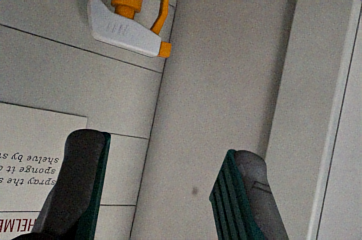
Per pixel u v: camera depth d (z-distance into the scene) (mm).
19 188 490
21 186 492
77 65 524
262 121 463
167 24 614
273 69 463
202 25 568
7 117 471
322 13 409
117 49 561
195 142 541
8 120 472
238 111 492
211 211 500
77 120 530
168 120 591
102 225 580
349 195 426
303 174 396
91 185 104
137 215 610
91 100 544
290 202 402
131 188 607
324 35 403
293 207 398
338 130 393
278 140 424
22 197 494
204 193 513
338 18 394
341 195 414
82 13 520
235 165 125
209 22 558
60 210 96
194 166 535
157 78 614
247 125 478
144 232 591
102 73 550
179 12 612
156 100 618
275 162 422
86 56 531
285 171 411
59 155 519
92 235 95
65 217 94
